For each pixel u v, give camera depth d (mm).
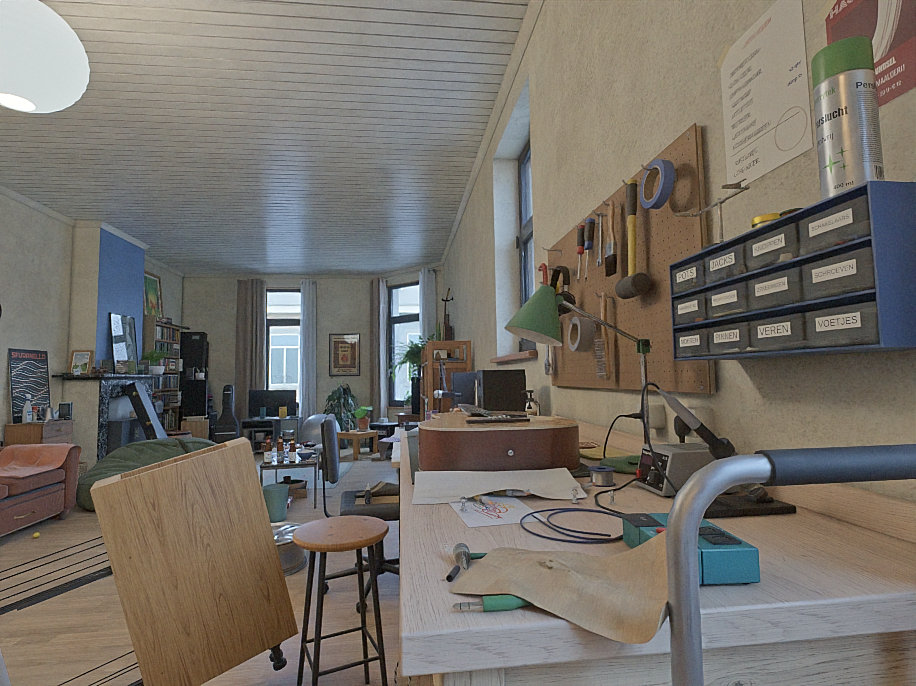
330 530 1627
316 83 2965
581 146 1819
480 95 3118
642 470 965
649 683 499
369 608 2343
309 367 8114
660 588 478
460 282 5499
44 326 4960
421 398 6334
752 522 728
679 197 1142
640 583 499
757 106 921
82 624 2226
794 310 715
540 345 2374
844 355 746
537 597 472
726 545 521
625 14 1456
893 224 560
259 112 3277
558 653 443
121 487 1512
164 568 1554
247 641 1662
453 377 3395
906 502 639
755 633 466
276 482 5218
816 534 669
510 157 3521
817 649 523
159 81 2911
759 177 920
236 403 7997
